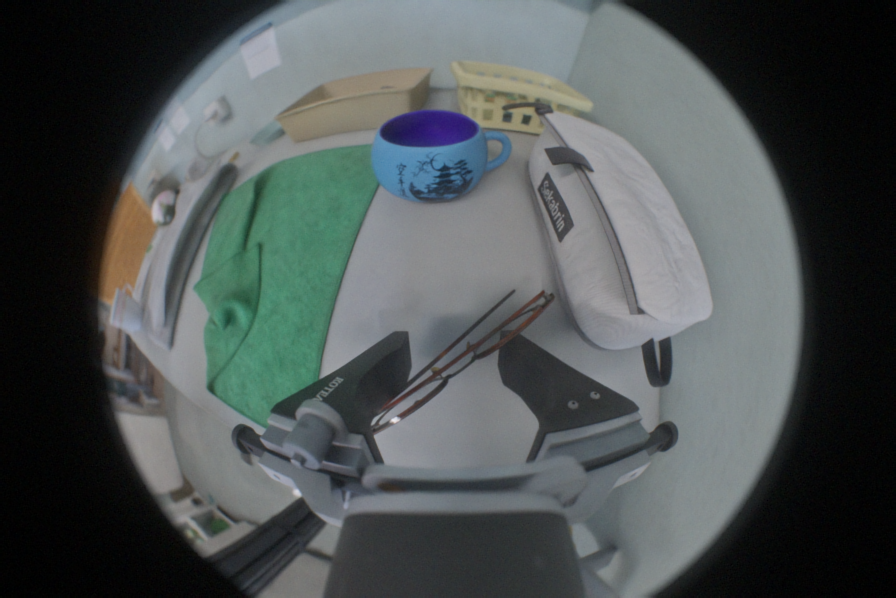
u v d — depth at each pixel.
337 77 0.241
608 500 0.161
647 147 0.136
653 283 0.079
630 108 0.131
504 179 0.208
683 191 0.108
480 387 0.146
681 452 0.092
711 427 0.068
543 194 0.159
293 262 0.166
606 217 0.098
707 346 0.096
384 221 0.184
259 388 0.131
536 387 0.092
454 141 0.195
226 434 0.767
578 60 0.170
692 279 0.081
